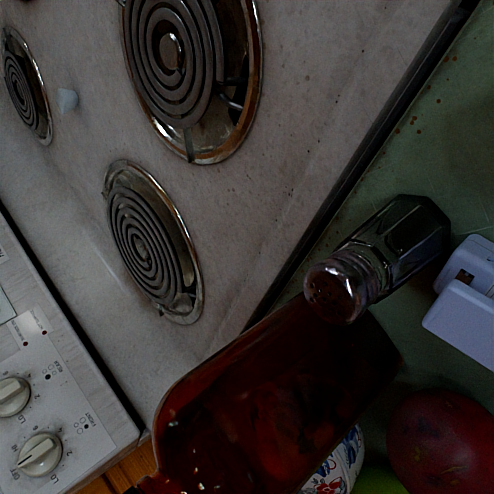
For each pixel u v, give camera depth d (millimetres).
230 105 315
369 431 353
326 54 227
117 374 568
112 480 571
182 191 410
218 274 425
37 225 670
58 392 513
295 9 230
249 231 353
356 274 177
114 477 573
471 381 252
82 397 515
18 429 481
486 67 178
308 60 238
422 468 222
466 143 198
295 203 288
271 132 285
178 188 414
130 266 577
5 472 455
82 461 476
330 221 287
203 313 492
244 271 385
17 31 580
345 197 296
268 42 254
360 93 216
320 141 254
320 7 218
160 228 451
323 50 228
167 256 468
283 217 305
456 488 213
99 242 659
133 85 390
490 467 211
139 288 618
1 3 584
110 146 496
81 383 524
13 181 708
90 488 555
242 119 296
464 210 212
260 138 296
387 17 192
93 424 500
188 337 561
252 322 430
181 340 582
